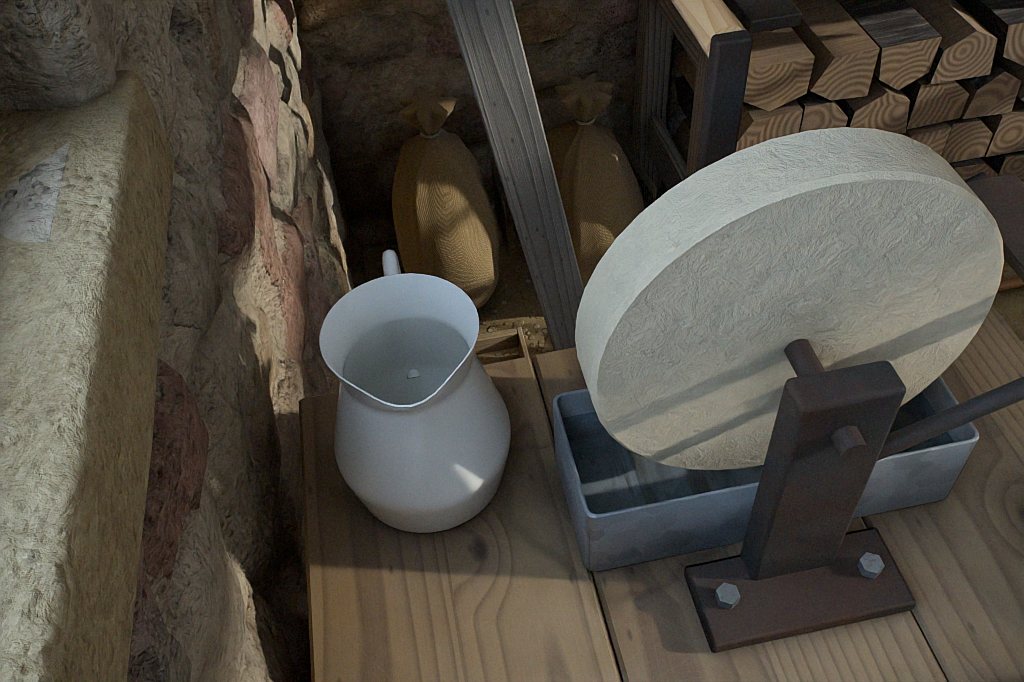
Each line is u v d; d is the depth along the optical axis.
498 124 0.951
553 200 1.041
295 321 1.013
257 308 0.816
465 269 1.855
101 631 0.315
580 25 1.913
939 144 1.810
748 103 1.644
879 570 0.600
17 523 0.307
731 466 0.621
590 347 0.517
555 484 0.684
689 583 0.613
